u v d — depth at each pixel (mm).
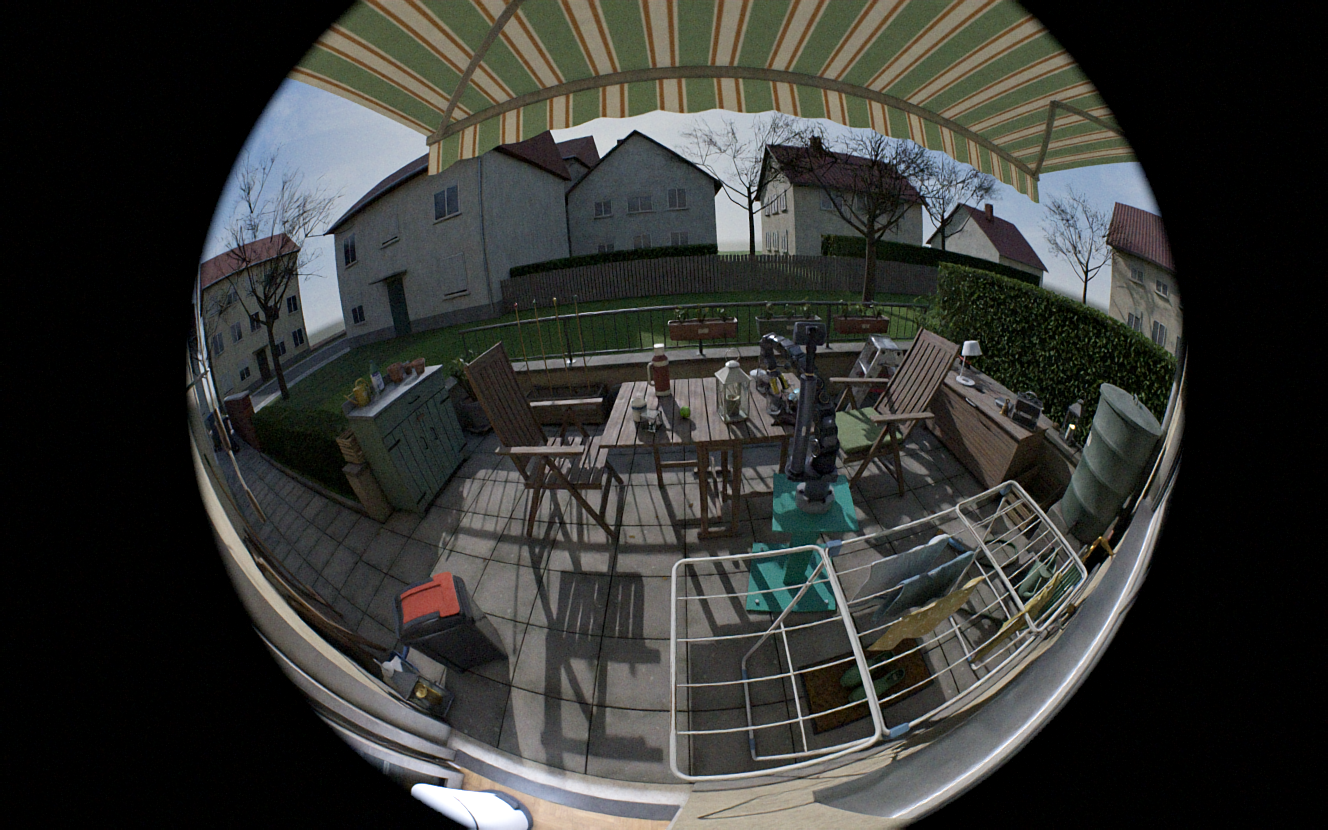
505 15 340
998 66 284
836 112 914
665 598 1382
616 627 1214
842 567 1426
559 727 665
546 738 593
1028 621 244
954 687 534
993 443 1560
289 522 1043
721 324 2863
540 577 1461
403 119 625
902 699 617
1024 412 1360
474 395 2818
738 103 922
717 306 2993
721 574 1510
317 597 611
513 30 446
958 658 670
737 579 1468
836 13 428
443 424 2154
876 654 886
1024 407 1357
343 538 1267
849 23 459
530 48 567
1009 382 2052
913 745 231
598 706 805
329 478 1729
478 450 2617
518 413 1759
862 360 2723
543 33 510
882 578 596
